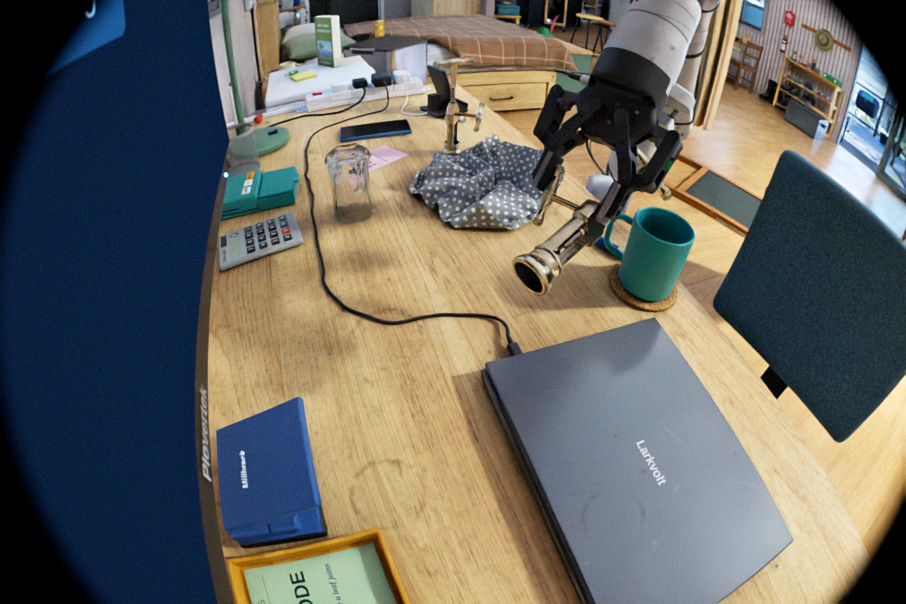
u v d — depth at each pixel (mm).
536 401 406
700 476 343
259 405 414
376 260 578
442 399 432
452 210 649
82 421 61
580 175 2291
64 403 56
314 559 301
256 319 498
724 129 3275
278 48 2336
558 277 564
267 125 949
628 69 312
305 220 644
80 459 56
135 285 106
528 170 712
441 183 674
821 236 495
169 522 85
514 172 714
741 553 282
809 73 3990
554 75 2798
